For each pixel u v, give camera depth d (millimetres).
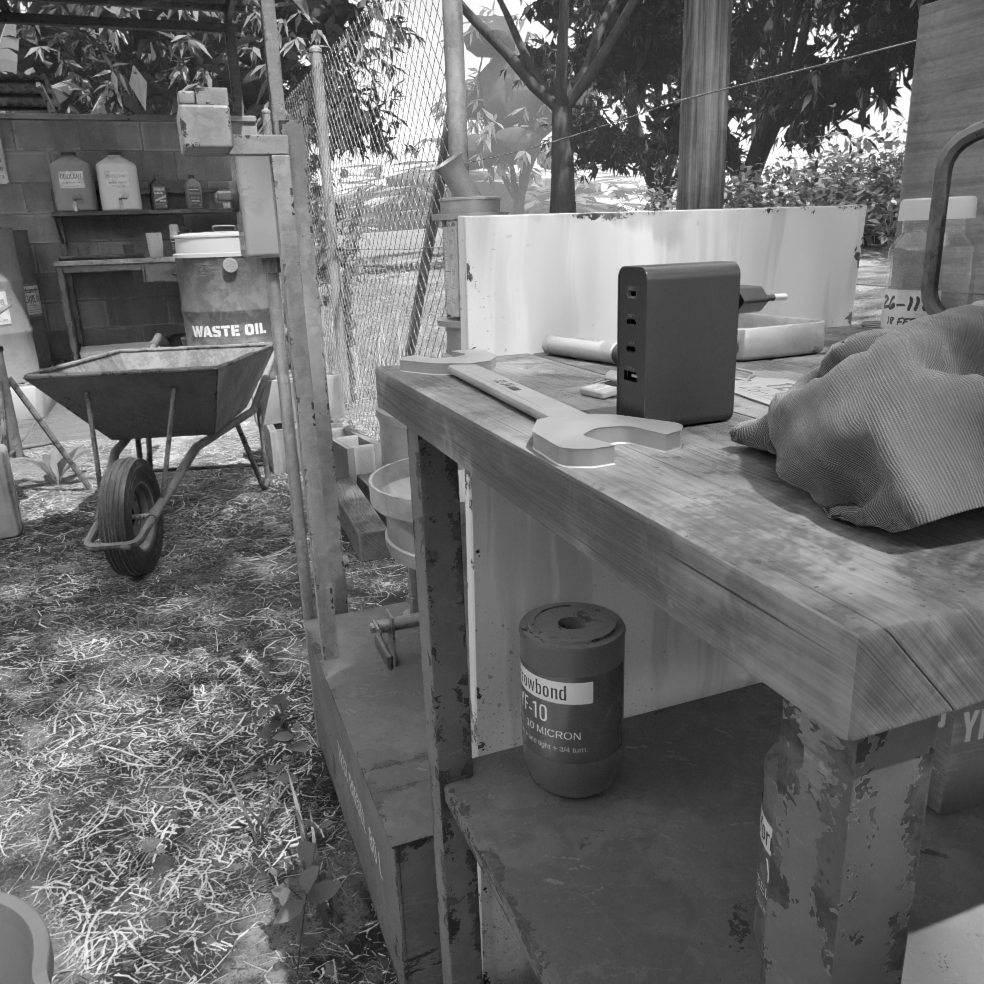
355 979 1115
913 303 650
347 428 3502
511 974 1001
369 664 1329
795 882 289
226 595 2349
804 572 256
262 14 4205
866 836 265
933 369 290
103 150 5757
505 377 623
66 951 1177
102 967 1148
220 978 1121
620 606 881
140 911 1243
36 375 2435
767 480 349
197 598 2336
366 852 1159
